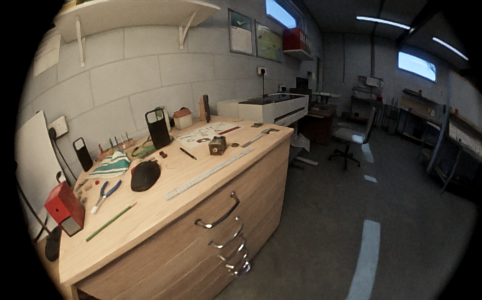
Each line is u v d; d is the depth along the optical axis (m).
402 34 1.248
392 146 2.160
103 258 0.095
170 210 0.223
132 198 0.239
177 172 0.339
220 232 0.381
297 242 0.883
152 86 0.644
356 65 3.159
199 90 0.924
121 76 0.465
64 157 0.259
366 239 0.743
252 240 0.622
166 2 0.313
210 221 0.332
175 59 0.694
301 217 1.093
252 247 0.660
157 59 0.601
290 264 0.731
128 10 0.229
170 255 0.238
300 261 0.739
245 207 0.464
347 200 1.174
